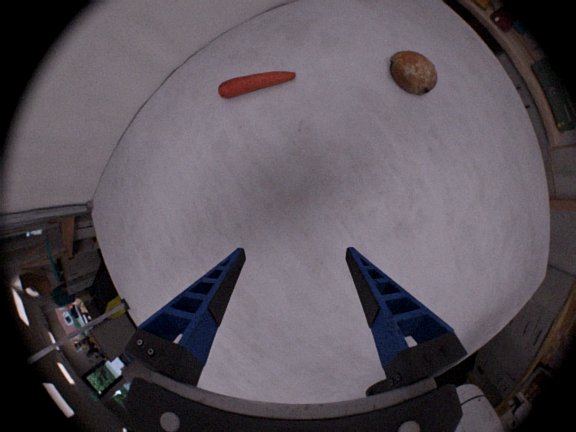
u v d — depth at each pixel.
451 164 0.224
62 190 0.234
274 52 0.242
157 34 0.140
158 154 0.319
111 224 0.407
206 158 0.298
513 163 0.174
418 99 0.215
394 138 0.239
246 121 0.275
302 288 0.305
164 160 0.318
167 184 0.324
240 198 0.298
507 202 0.197
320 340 0.318
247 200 0.296
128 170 0.350
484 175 0.207
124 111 0.276
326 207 0.276
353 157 0.257
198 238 0.327
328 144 0.260
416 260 0.262
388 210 0.260
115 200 0.382
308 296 0.305
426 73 0.158
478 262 0.234
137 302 0.440
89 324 0.253
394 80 0.217
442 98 0.201
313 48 0.229
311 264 0.295
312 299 0.305
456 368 1.031
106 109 0.214
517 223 0.192
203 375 0.443
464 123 0.200
